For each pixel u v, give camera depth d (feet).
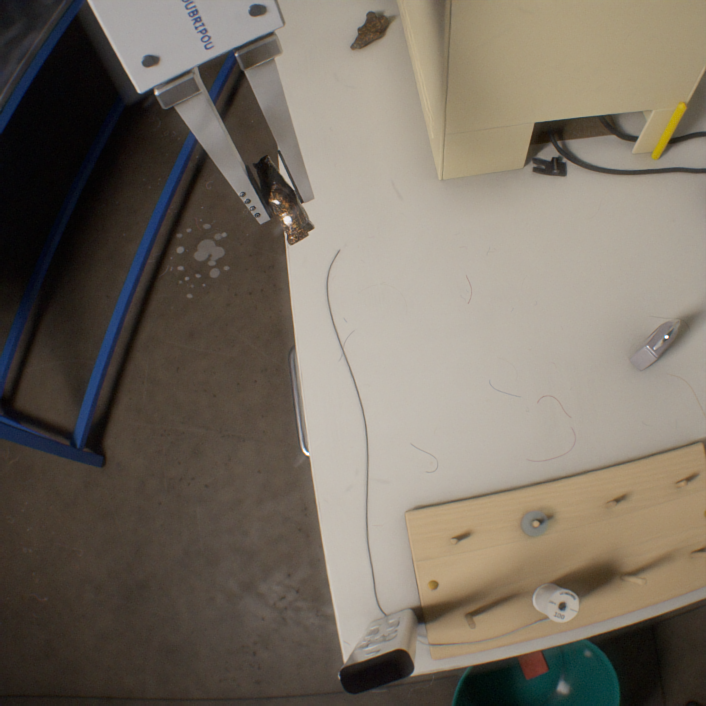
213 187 4.761
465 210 1.903
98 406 4.044
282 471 3.899
